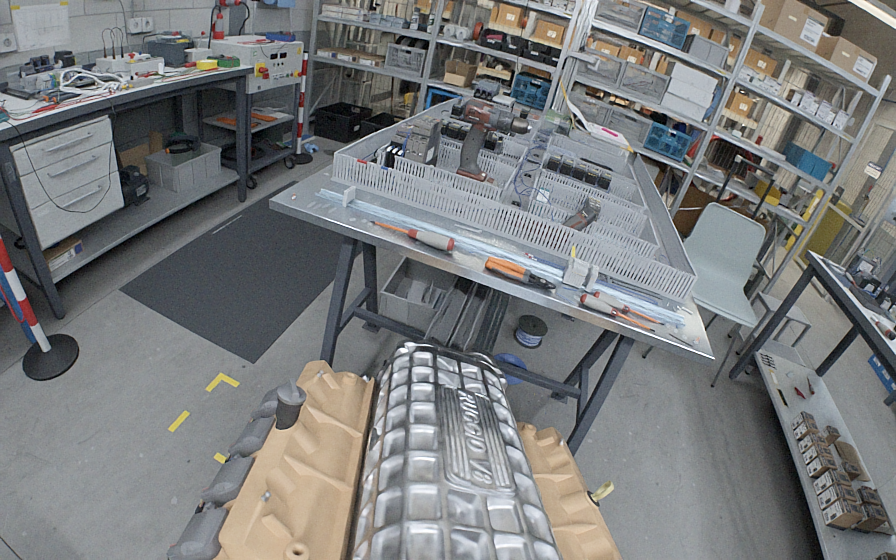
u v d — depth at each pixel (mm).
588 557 656
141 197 1975
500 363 1496
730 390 2105
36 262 1253
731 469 1631
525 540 496
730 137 2787
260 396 1474
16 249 1427
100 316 1533
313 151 3536
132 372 1375
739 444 1769
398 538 471
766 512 1448
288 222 2493
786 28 2244
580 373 1561
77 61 1503
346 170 1054
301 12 3209
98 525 910
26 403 1101
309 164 3285
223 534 442
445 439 650
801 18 2167
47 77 1224
